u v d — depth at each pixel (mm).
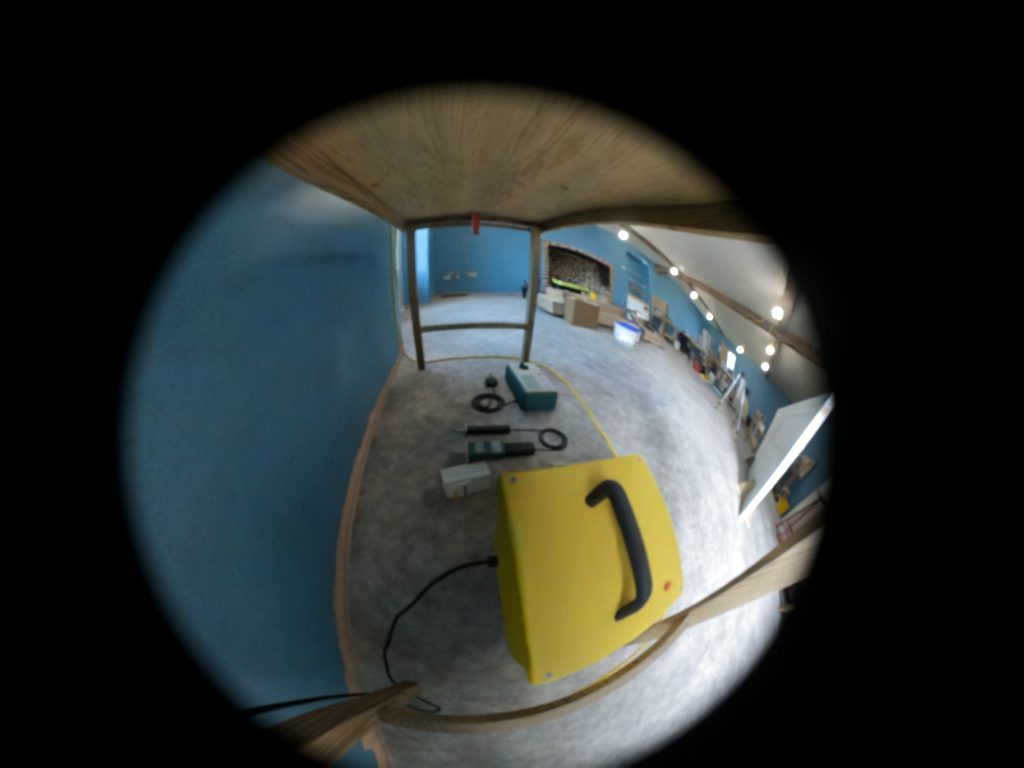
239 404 115
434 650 239
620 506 169
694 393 1133
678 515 394
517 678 168
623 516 161
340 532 377
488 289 3410
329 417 396
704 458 544
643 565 115
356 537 424
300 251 112
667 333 3361
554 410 764
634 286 3172
